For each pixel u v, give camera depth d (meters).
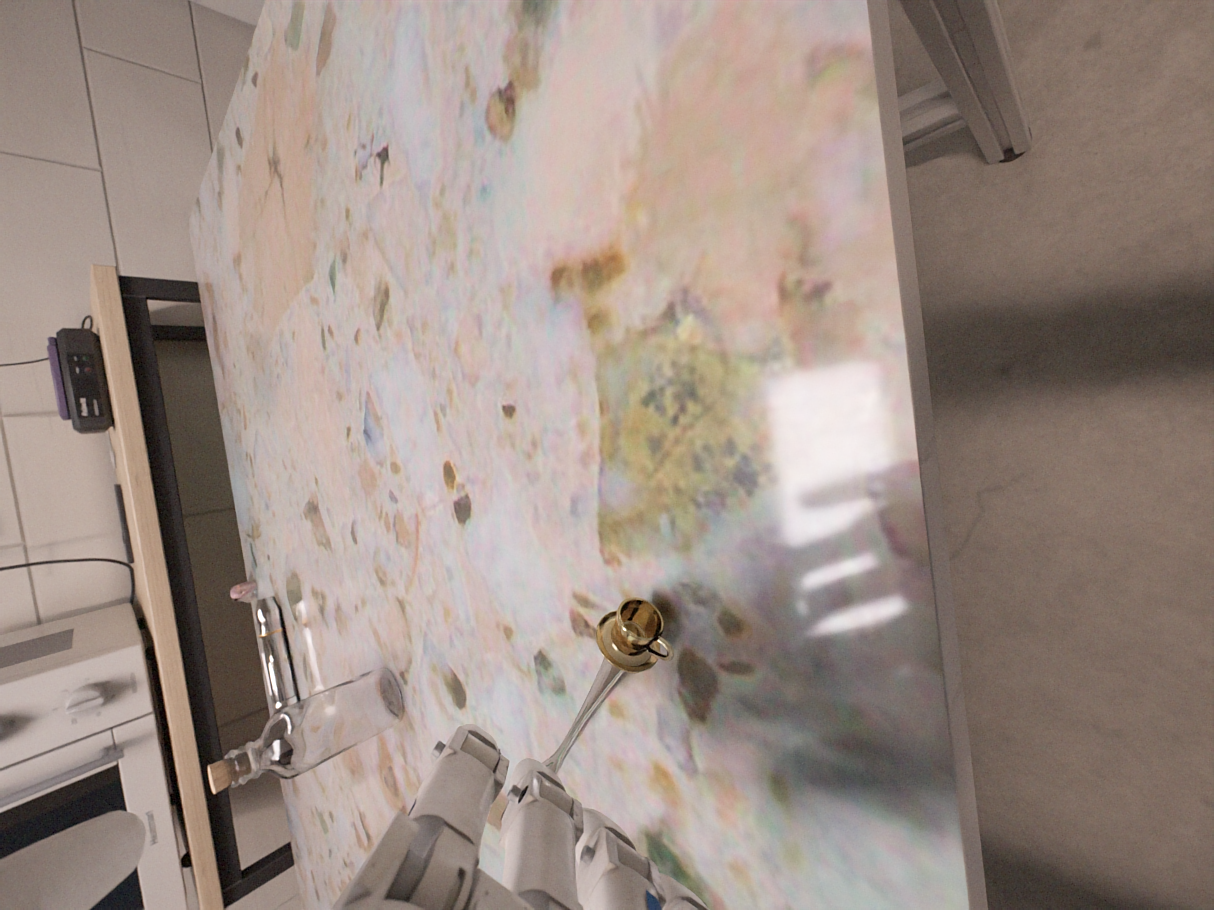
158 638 0.783
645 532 0.169
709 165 0.137
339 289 0.326
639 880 0.101
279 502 0.499
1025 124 0.583
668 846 0.180
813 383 0.125
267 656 0.529
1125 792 0.669
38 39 1.004
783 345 0.129
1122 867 0.680
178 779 0.808
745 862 0.157
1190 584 0.606
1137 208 0.599
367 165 0.277
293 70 0.335
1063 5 0.620
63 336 0.770
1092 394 0.644
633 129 0.153
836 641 0.129
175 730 0.795
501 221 0.202
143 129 1.112
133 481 0.768
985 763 0.776
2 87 0.969
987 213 0.694
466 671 0.270
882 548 0.118
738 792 0.156
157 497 0.796
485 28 0.194
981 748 0.777
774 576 0.138
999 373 0.706
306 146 0.335
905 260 0.115
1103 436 0.642
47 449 0.997
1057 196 0.644
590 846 0.115
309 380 0.390
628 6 0.148
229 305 0.543
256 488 0.561
